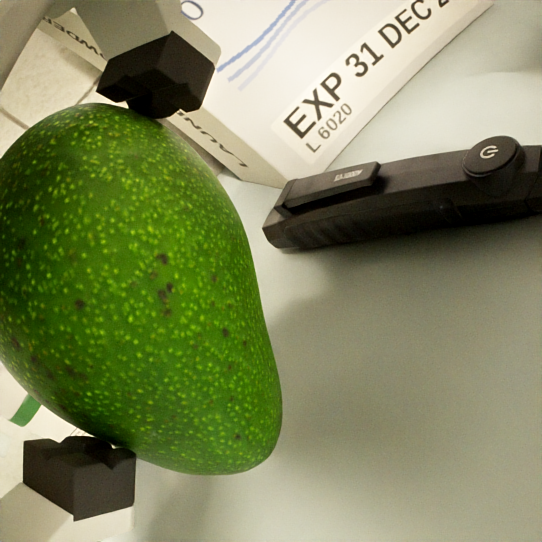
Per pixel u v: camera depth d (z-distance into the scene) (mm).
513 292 126
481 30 210
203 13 157
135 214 63
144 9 55
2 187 56
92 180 59
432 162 141
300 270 201
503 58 182
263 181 266
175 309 70
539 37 172
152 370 71
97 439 85
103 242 61
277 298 203
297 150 219
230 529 158
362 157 215
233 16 165
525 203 123
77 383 68
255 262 233
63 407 72
